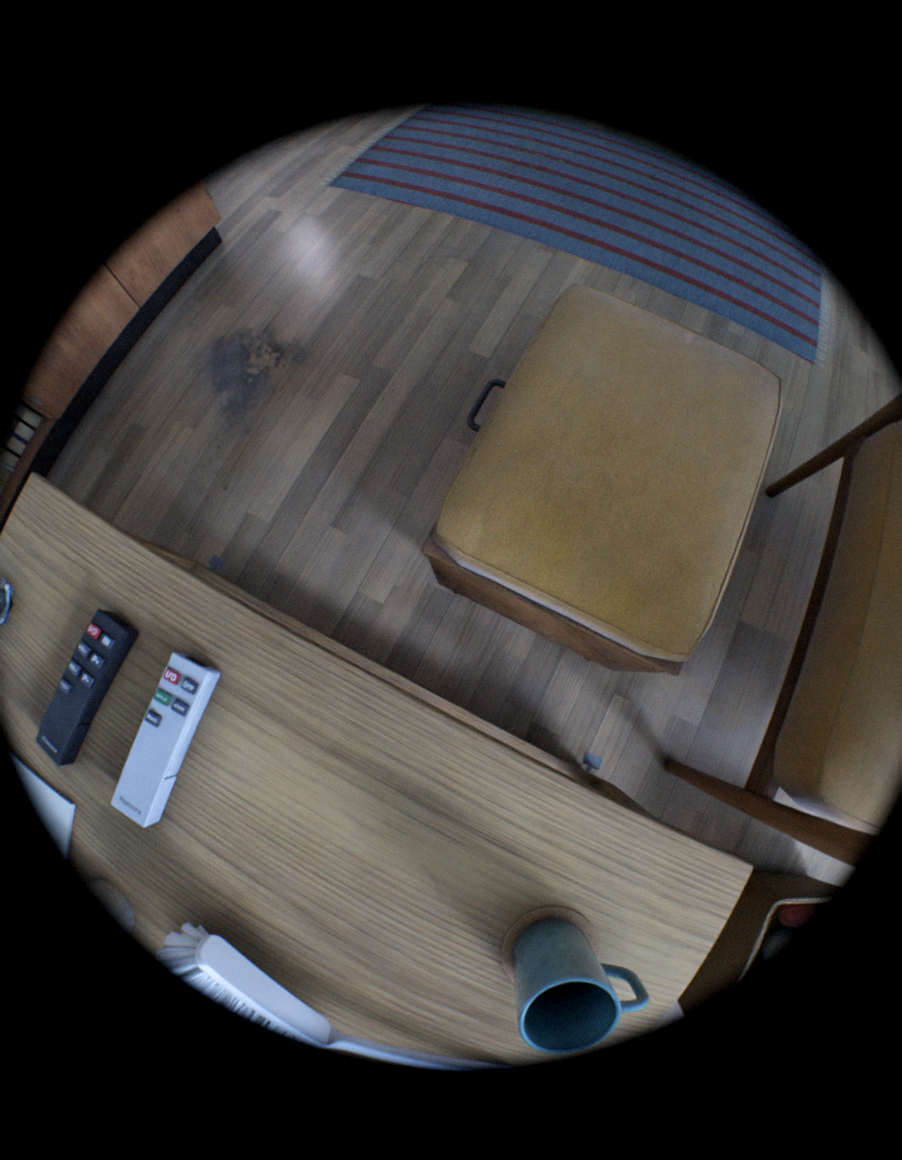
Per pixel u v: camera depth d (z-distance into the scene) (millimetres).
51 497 467
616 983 357
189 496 946
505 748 405
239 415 984
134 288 904
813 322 1022
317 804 397
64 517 461
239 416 984
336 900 378
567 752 826
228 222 1131
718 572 483
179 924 371
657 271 1051
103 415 999
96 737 410
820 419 964
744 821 790
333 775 402
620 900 374
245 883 381
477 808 394
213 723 413
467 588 666
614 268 1055
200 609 436
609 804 393
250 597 801
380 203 1123
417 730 409
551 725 837
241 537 923
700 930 365
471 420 579
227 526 929
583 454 506
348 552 913
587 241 1074
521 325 1021
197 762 405
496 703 847
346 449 960
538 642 869
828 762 446
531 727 837
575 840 387
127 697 418
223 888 380
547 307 1031
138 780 378
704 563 480
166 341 1039
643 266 1055
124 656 421
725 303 1030
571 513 490
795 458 943
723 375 527
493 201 1110
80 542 454
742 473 500
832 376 991
